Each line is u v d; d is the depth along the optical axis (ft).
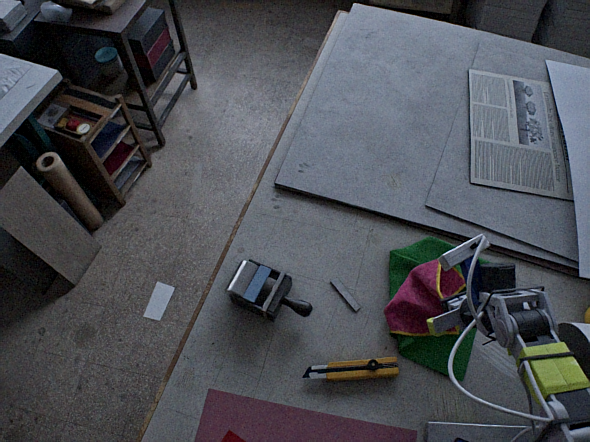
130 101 7.158
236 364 3.157
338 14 5.087
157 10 6.942
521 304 2.318
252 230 3.693
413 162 3.958
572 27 7.698
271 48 9.177
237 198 7.358
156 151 7.881
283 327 3.286
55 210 6.000
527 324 2.080
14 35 5.811
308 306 3.190
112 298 6.527
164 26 7.115
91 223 6.925
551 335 2.065
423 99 4.337
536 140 4.026
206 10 9.889
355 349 3.195
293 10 9.814
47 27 6.108
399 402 3.004
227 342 3.237
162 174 7.629
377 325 3.279
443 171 3.894
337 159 3.987
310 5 9.898
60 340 6.212
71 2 6.038
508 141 4.018
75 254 6.487
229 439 2.900
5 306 6.471
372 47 4.727
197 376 3.117
